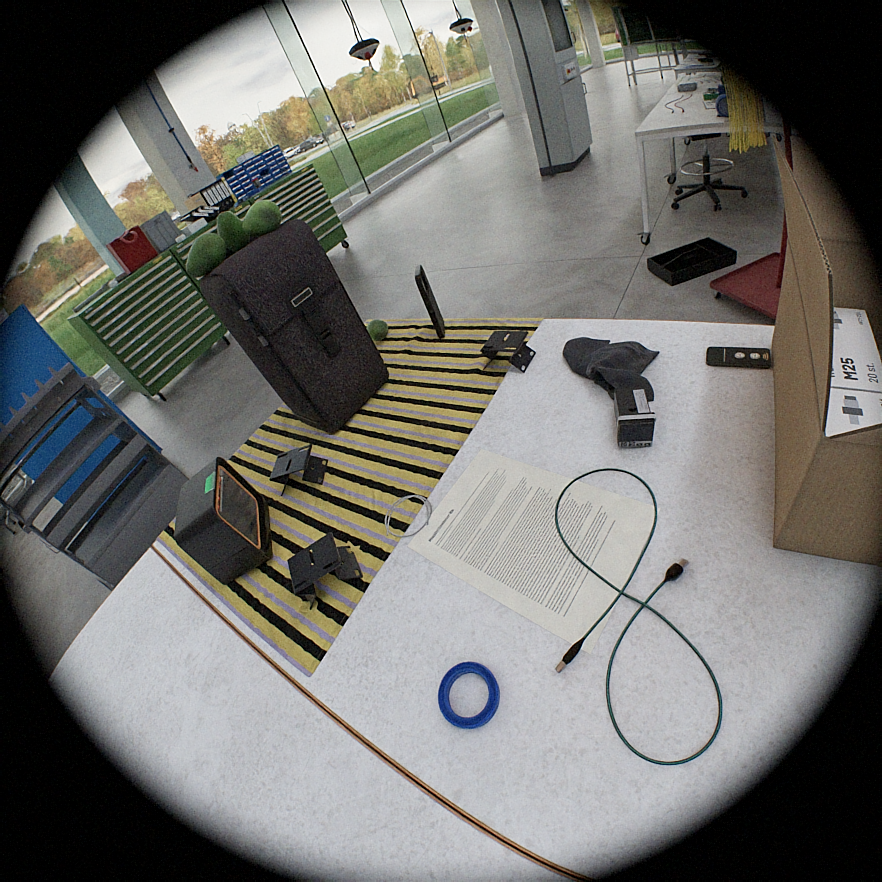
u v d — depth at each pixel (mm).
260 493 834
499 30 8351
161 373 3718
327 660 530
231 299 660
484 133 8811
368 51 3631
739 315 1922
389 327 1166
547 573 512
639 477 557
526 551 543
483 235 3883
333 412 852
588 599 472
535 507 586
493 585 526
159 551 822
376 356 908
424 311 3142
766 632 377
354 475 770
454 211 4824
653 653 408
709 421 581
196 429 3133
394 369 993
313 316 757
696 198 2995
